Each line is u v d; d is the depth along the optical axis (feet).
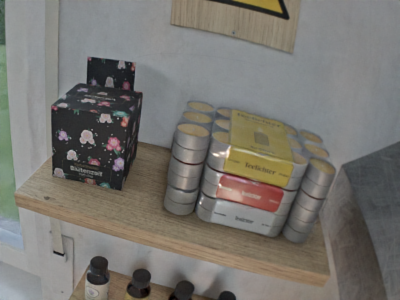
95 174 1.374
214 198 1.187
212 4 1.235
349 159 1.301
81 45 1.601
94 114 1.236
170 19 1.349
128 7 1.412
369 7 0.898
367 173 1.145
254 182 1.070
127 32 1.480
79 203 1.303
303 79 1.243
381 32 0.922
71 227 2.282
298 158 1.019
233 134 1.112
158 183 1.434
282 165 0.992
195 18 1.299
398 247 0.743
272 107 1.378
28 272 3.559
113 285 2.237
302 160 1.010
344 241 1.120
